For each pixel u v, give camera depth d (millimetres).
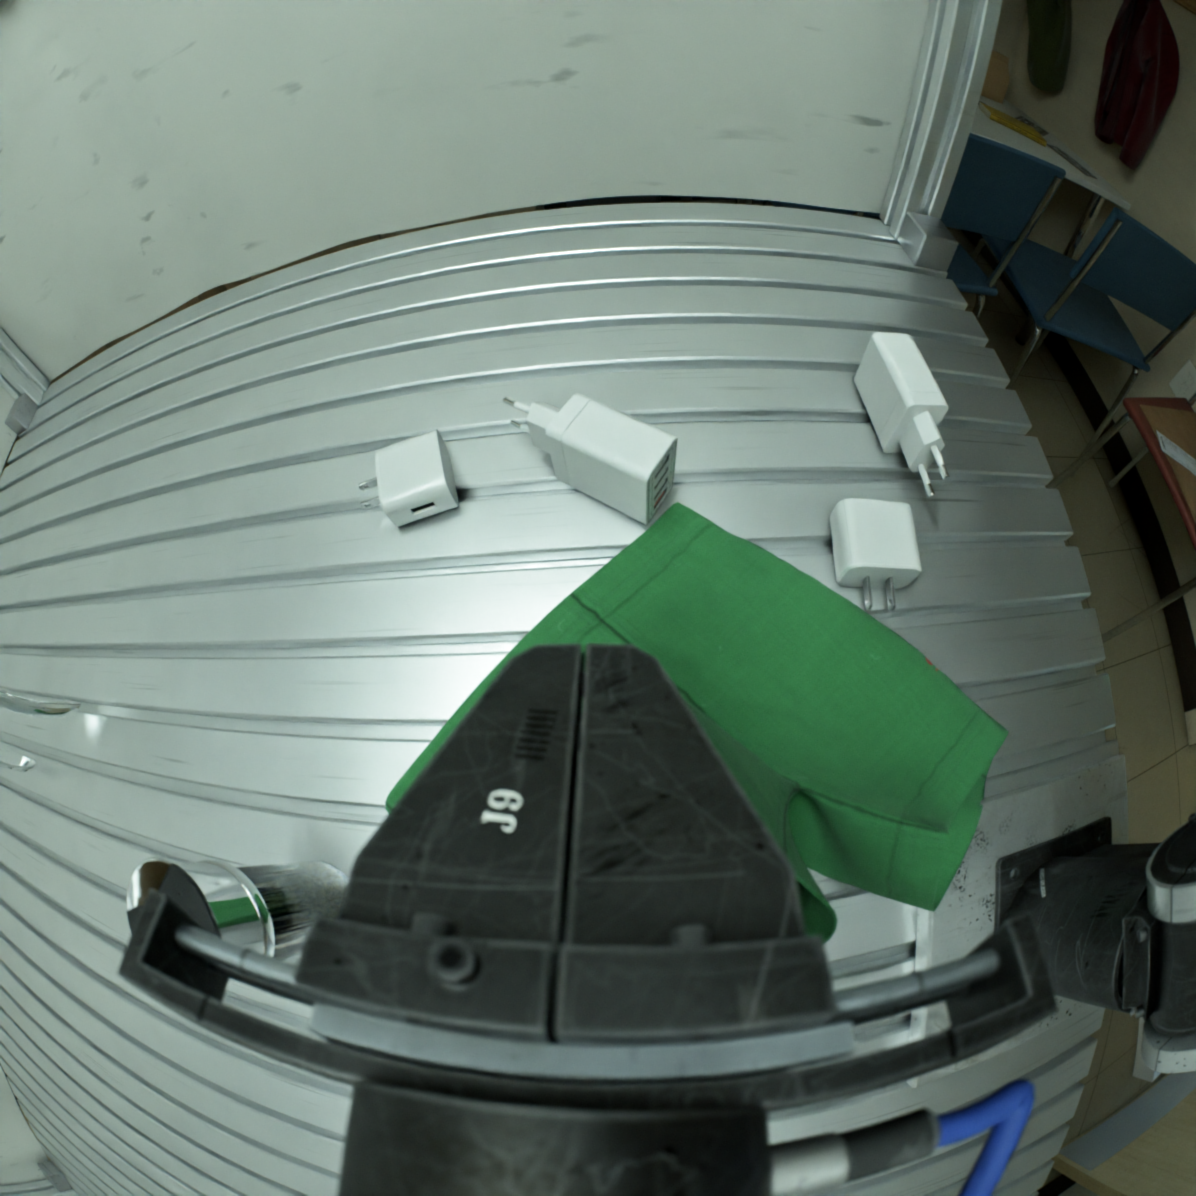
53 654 297
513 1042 55
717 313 337
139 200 281
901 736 224
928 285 348
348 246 1136
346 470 310
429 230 401
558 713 107
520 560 291
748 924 69
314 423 327
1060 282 834
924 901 173
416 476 272
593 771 94
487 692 112
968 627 253
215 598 287
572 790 98
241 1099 177
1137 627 991
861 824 188
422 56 244
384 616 275
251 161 293
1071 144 767
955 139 255
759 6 208
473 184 371
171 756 253
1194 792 796
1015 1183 104
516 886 75
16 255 237
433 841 82
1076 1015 159
